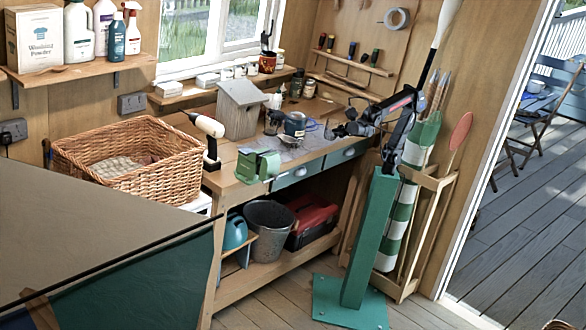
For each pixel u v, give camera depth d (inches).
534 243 143.24
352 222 123.75
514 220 152.68
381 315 115.36
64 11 83.23
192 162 90.06
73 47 84.95
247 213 120.50
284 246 122.42
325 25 125.75
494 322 116.22
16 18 76.98
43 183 28.52
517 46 96.66
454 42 104.90
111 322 20.20
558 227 150.81
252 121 106.48
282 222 120.36
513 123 216.34
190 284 22.30
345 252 127.80
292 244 120.28
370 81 120.01
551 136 207.03
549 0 91.43
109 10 87.59
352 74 123.13
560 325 62.90
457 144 104.55
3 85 85.28
